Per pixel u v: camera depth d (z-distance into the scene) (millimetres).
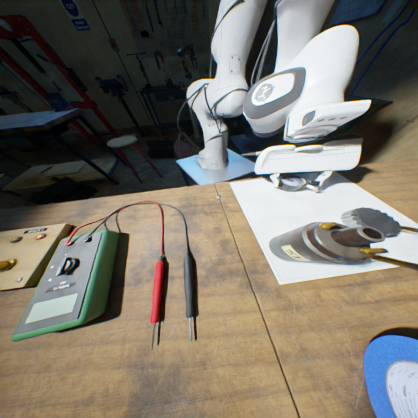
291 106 229
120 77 2043
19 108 2364
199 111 444
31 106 2362
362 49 831
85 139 3005
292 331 154
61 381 140
